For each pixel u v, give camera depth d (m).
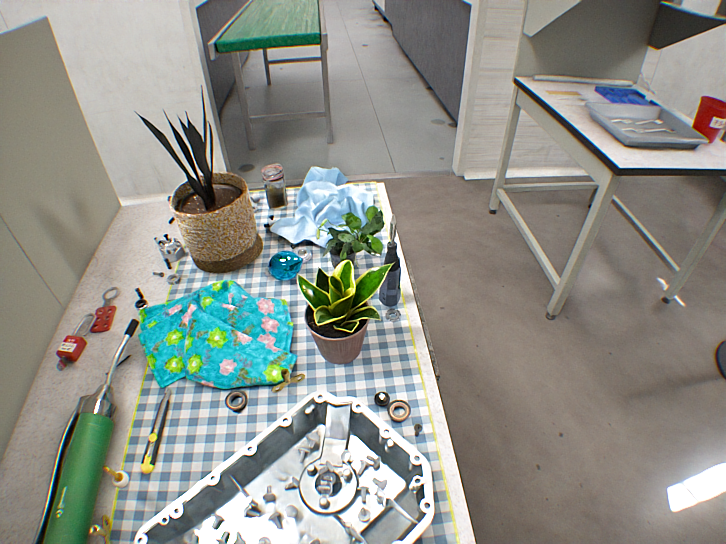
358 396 0.591
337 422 0.531
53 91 0.684
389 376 0.616
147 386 0.598
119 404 0.573
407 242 2.020
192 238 0.714
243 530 0.446
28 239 0.616
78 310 0.713
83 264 0.789
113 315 0.703
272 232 0.879
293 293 0.745
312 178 0.878
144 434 0.538
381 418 0.565
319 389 0.600
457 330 1.615
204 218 0.679
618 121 1.356
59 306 0.694
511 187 2.085
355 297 0.595
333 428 0.530
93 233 0.836
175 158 0.631
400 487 0.488
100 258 0.825
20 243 0.594
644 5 1.480
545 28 1.552
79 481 0.435
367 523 0.456
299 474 0.501
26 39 0.590
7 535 0.411
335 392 0.596
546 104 1.469
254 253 0.804
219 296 0.734
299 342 0.664
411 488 0.464
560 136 1.421
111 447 0.521
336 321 0.589
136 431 0.541
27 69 0.600
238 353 0.603
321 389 0.600
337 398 0.538
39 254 0.645
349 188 0.914
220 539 0.423
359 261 0.807
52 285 0.678
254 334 0.645
